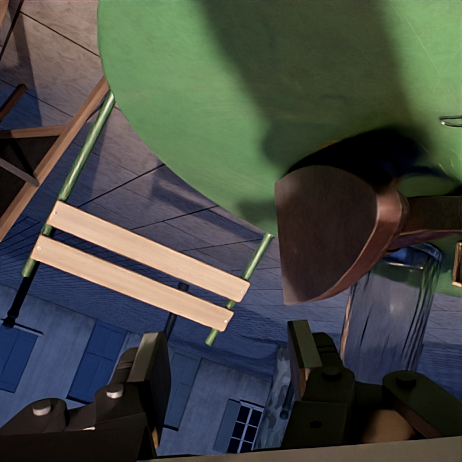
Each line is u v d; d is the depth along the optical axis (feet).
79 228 3.230
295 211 1.452
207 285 3.546
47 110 7.835
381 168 1.347
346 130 1.231
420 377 0.462
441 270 1.906
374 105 1.105
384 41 0.919
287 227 1.503
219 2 0.958
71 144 8.859
